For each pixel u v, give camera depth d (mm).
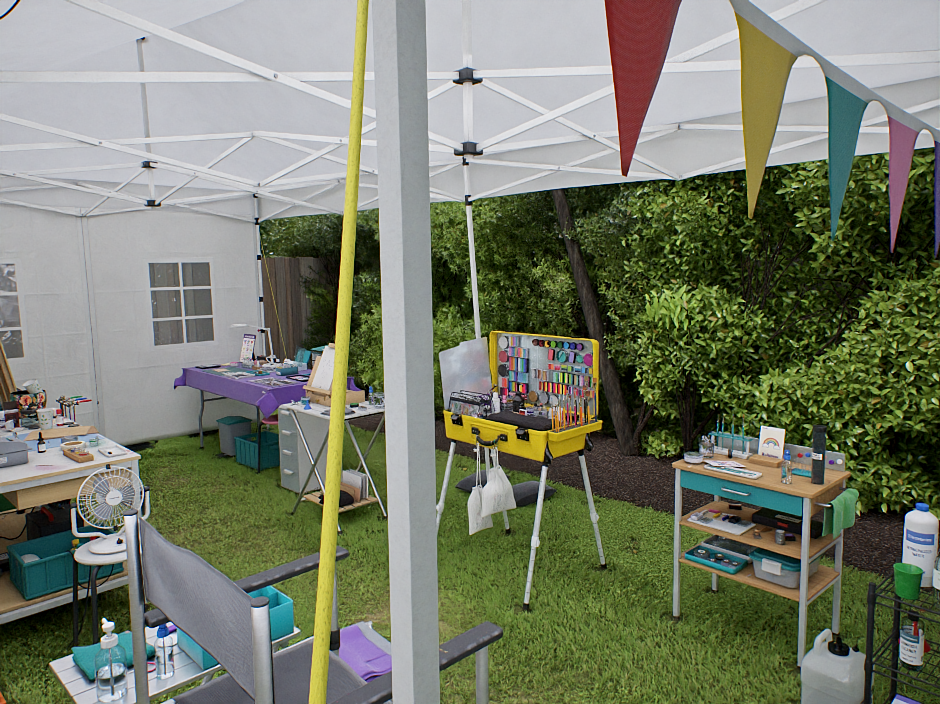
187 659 1744
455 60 3501
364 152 5030
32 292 5582
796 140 3191
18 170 5405
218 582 1171
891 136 1097
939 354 4257
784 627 3206
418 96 447
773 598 3433
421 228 458
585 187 6453
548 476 5401
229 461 5859
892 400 4306
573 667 2903
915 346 4384
